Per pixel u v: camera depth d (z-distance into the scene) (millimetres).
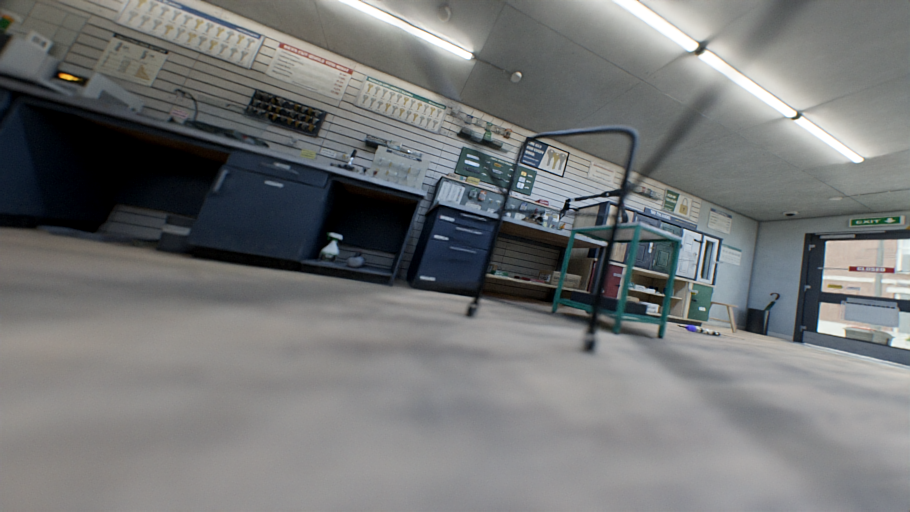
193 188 1607
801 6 1148
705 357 1082
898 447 511
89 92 1261
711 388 218
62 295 157
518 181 2431
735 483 313
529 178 2474
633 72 1646
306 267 1402
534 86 1922
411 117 2126
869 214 2924
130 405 263
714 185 2944
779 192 2833
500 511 221
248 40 1770
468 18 1486
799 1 252
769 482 327
